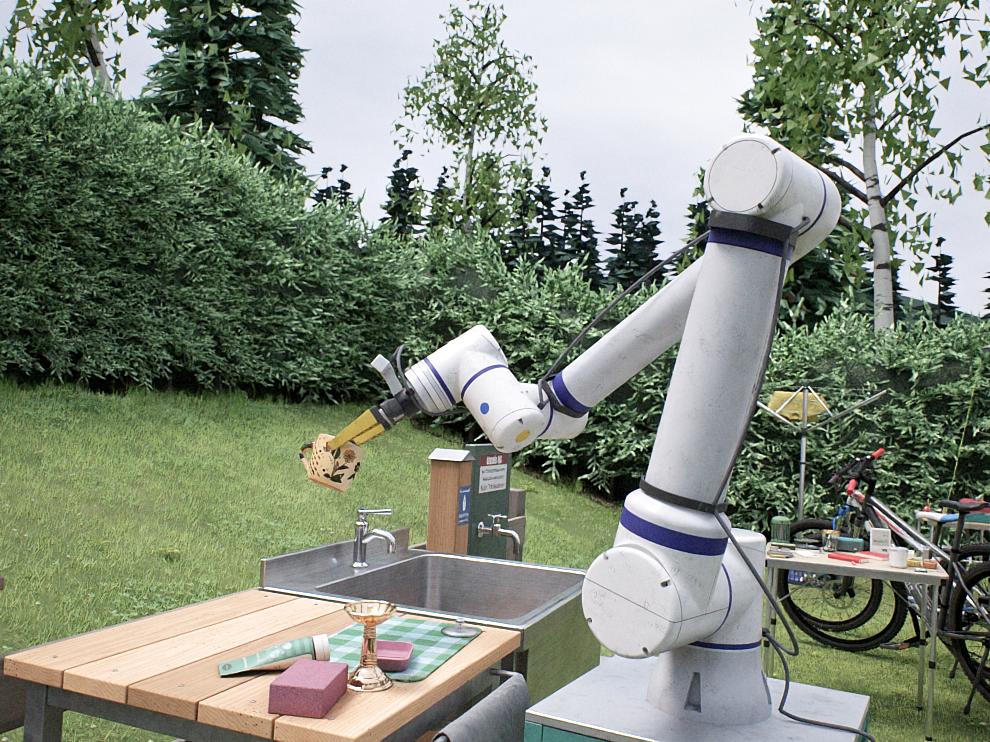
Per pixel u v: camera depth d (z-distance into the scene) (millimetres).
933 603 3607
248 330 9353
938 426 8488
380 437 9007
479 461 2957
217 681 1252
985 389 8648
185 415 6830
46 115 6802
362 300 11411
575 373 1528
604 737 1276
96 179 7128
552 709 1350
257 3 15367
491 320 10721
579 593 2027
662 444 1236
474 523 2936
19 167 6624
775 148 1134
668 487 1219
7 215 6641
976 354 8724
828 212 1248
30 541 3730
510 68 19177
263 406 8528
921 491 8578
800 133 12765
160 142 7902
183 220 8198
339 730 1092
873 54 11802
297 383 10396
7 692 1426
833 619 5820
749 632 1359
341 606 1766
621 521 1270
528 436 1498
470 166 18114
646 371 9968
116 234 7246
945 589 4235
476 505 2946
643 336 1446
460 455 2676
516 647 1623
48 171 6650
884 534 4090
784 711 1360
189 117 15067
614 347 1477
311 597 1844
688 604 1199
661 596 1186
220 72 14948
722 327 1185
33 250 6585
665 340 1441
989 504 4017
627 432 10028
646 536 1214
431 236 10718
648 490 1238
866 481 4694
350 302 10937
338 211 10838
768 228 1154
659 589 1188
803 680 4333
